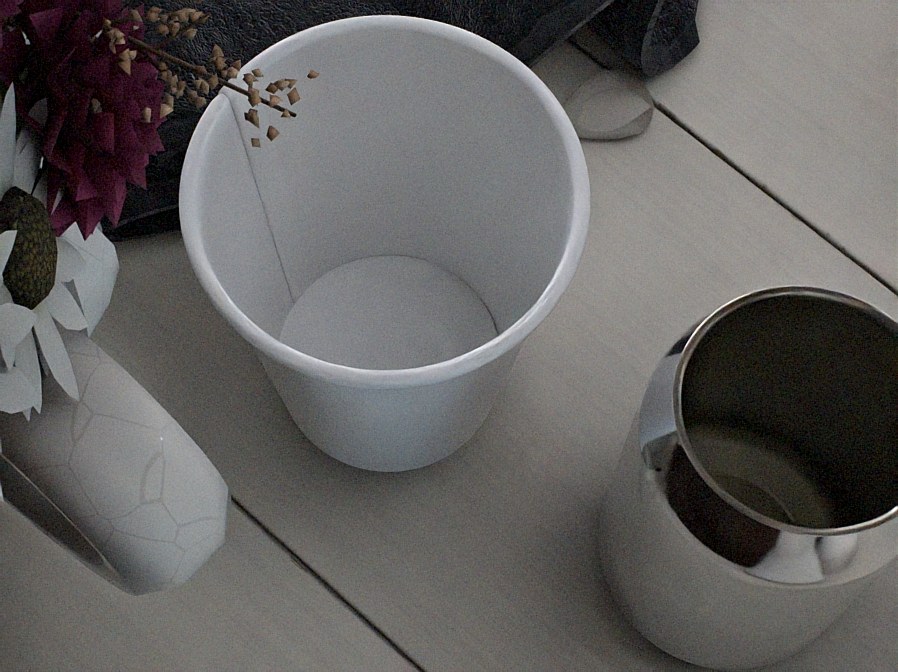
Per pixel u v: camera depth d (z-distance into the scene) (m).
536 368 0.487
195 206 0.385
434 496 0.472
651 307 0.495
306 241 0.468
